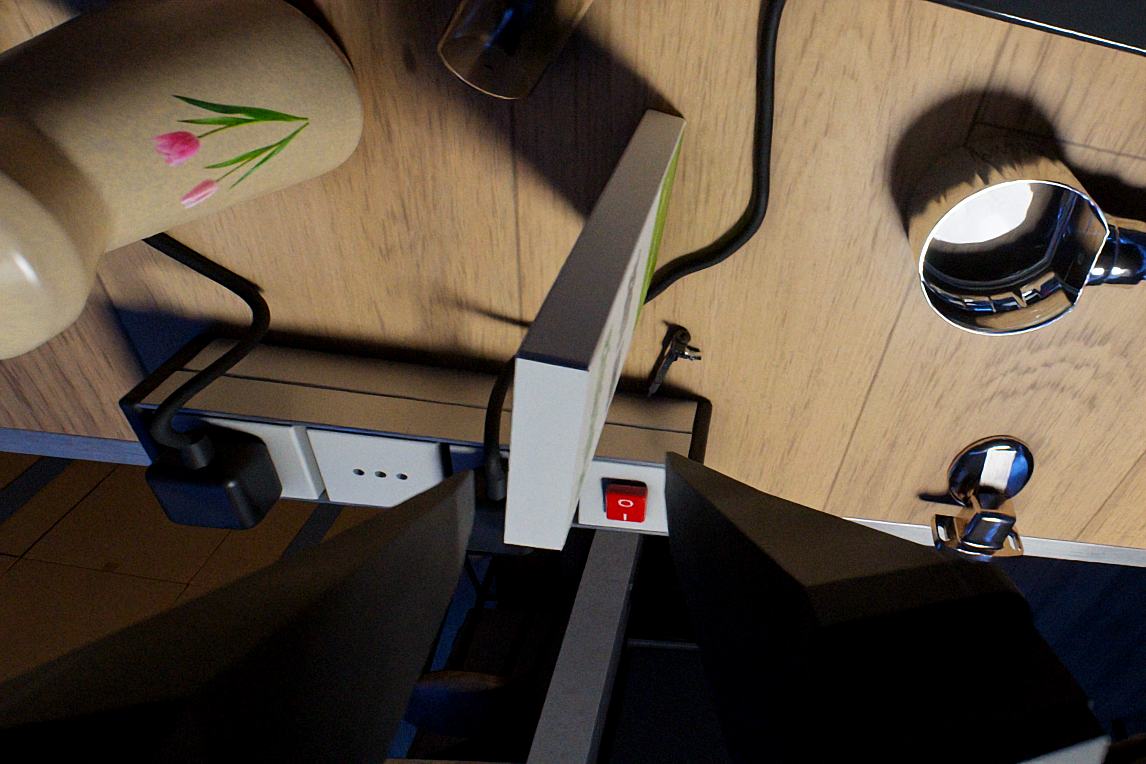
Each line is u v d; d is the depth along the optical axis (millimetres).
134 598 1169
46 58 161
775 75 245
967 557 384
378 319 305
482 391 316
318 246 280
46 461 1263
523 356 136
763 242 289
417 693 1316
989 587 76
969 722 65
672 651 1590
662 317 311
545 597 1694
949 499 407
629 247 176
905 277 304
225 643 61
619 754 1398
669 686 1526
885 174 272
